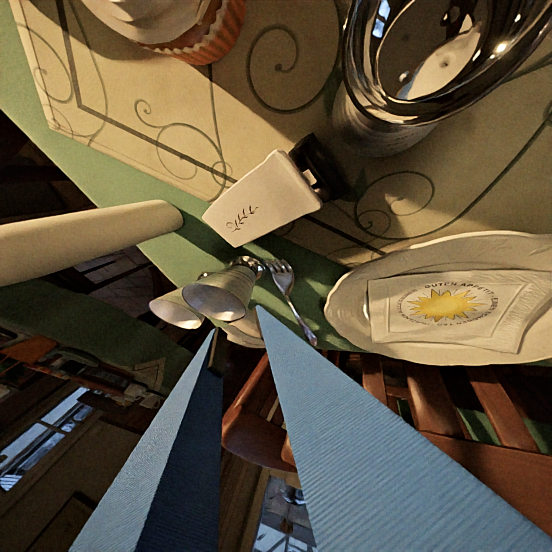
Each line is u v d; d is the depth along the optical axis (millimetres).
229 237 148
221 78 105
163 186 161
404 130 77
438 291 160
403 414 716
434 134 101
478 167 106
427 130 90
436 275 149
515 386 1274
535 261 121
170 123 126
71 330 715
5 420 1919
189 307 173
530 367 1248
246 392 445
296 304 232
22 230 93
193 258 216
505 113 91
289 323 265
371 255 160
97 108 130
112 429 1658
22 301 738
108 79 117
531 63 80
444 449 228
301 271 193
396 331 208
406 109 60
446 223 130
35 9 103
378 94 59
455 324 182
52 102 134
